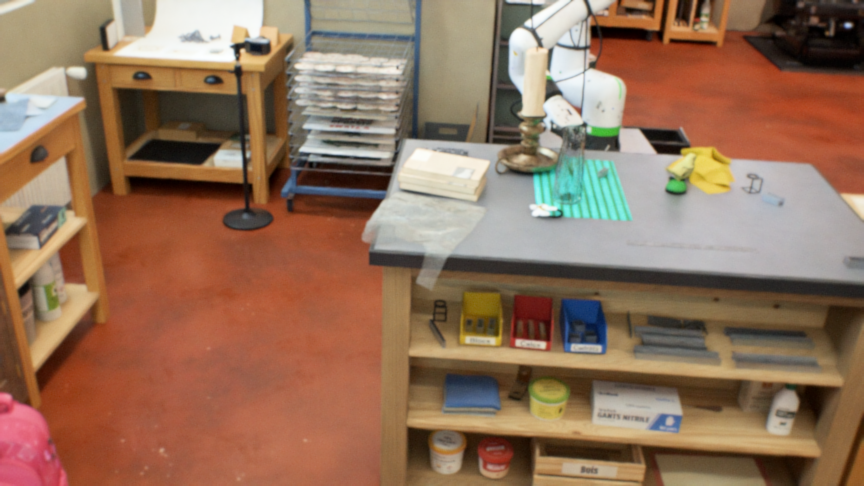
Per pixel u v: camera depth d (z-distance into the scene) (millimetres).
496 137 5014
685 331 2250
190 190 4486
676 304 2330
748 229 2173
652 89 6592
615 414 2249
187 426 2763
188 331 3269
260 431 2756
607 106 2757
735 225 2192
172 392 2922
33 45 3690
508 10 4764
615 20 7944
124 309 3394
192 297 3499
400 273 2045
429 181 2271
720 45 8013
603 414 2254
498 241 2053
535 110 2406
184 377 3002
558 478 2340
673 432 2252
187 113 4835
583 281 2026
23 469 2032
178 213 4224
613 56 7502
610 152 2650
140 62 4038
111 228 4044
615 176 2464
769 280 1944
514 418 2282
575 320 2264
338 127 4155
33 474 2046
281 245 3954
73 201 3063
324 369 3080
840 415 2142
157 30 4485
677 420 2233
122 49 4132
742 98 6468
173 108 4827
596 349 2146
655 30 8507
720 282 1956
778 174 2536
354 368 3093
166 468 2582
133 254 3817
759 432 2268
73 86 4079
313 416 2836
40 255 2816
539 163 2476
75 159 2986
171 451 2652
